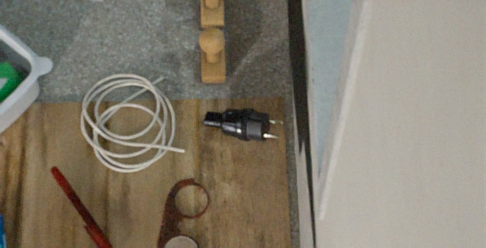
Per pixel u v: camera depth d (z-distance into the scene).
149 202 1.185
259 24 1.285
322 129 1.081
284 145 1.216
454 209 0.421
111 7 1.292
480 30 0.368
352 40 0.717
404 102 0.538
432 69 0.459
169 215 1.176
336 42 1.123
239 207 1.184
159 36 1.276
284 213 1.182
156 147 1.206
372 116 0.666
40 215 1.177
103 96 1.238
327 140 0.937
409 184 0.530
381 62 0.618
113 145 1.213
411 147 0.520
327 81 1.104
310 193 1.257
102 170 1.201
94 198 1.187
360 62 0.722
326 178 0.960
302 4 1.308
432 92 0.461
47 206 1.182
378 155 0.643
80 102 1.235
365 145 0.706
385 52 0.601
